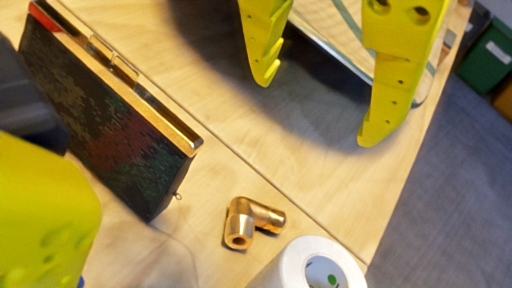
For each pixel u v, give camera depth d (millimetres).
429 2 100
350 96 465
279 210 288
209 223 273
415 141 468
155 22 391
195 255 254
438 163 2424
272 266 186
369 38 119
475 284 1865
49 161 67
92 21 351
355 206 349
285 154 351
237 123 349
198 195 284
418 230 1928
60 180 65
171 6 421
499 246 2166
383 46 119
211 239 266
